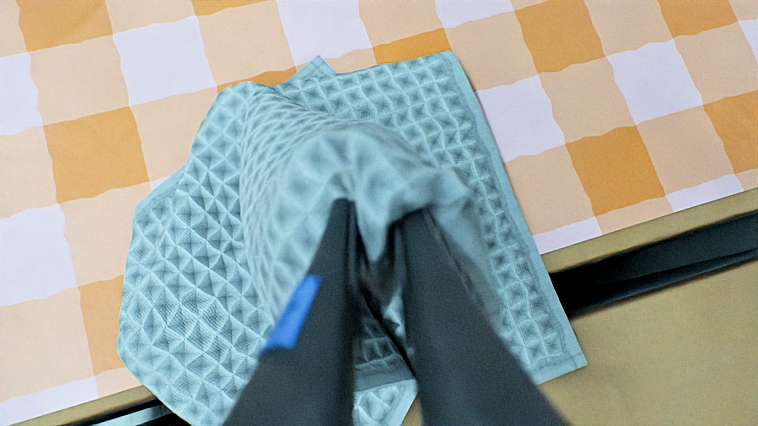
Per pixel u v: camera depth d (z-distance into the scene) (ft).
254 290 0.718
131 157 0.791
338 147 0.331
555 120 0.847
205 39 0.842
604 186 0.826
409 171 0.303
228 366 0.689
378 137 0.324
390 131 0.436
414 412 0.735
